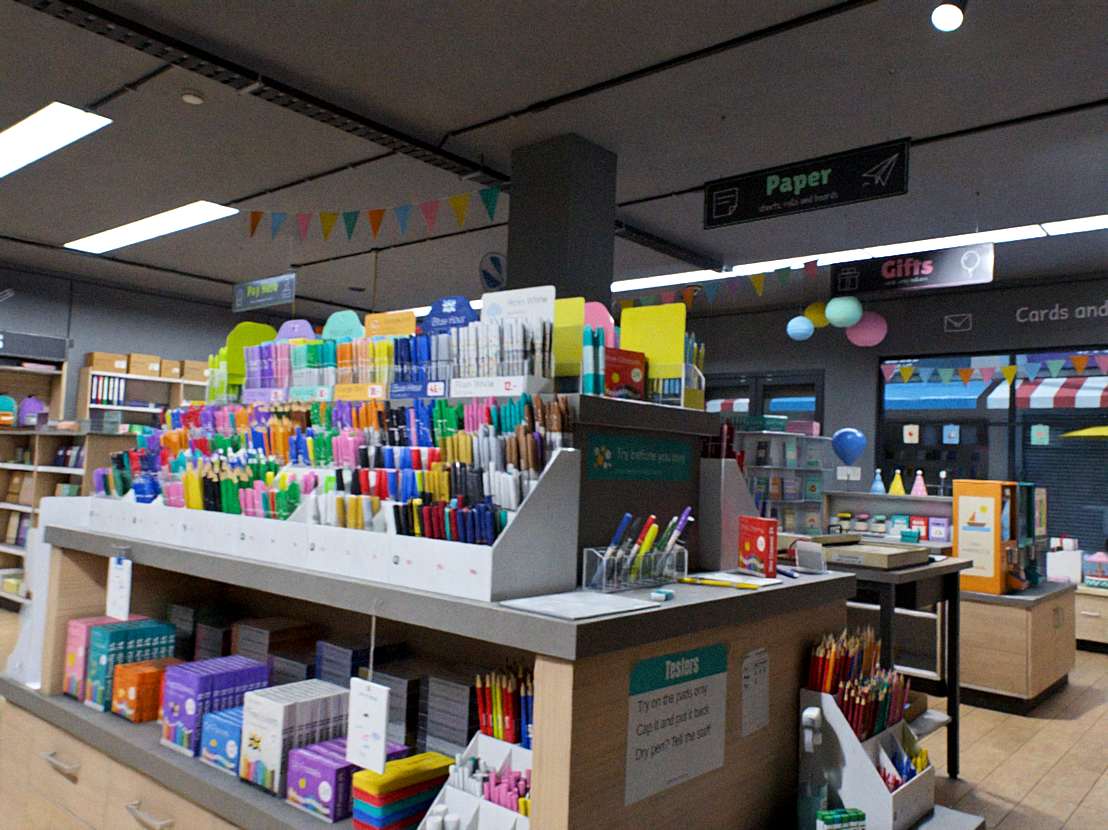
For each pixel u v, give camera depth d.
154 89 4.321
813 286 8.173
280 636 2.240
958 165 4.922
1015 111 4.194
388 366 1.986
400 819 1.533
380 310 10.423
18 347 8.304
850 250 6.814
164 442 2.290
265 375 2.307
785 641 1.710
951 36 3.509
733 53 3.697
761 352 9.145
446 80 4.060
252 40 3.761
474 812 1.391
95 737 2.118
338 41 3.731
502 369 1.773
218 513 1.892
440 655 2.069
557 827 1.208
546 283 4.676
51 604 2.380
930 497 5.476
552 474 1.463
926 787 1.766
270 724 1.728
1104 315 7.188
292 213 6.396
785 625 1.710
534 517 1.428
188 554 1.893
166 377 9.462
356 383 2.051
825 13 3.323
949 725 3.673
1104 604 6.503
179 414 2.356
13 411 8.435
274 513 1.760
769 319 9.111
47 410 8.772
